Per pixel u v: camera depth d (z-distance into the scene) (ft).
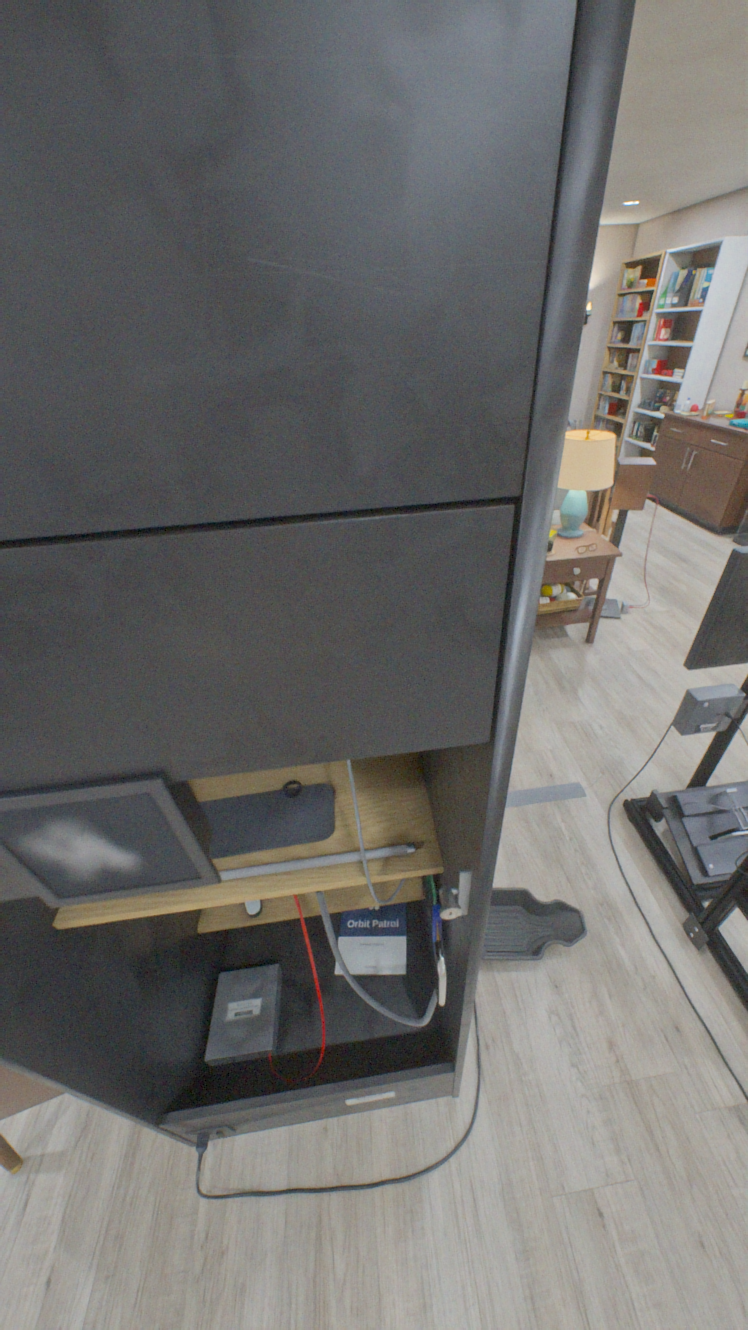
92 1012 2.534
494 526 0.783
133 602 0.783
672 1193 3.350
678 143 8.838
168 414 0.626
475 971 2.043
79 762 0.989
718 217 13.286
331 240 0.541
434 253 0.560
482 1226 3.267
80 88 0.452
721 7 4.895
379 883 4.236
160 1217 3.367
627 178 10.964
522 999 4.345
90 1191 3.485
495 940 4.764
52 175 0.483
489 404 0.669
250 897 2.399
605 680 8.066
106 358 0.581
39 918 2.234
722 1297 2.989
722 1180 3.389
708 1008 4.225
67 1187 3.507
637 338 16.055
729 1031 4.084
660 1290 3.021
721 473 12.432
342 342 0.602
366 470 0.703
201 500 0.699
